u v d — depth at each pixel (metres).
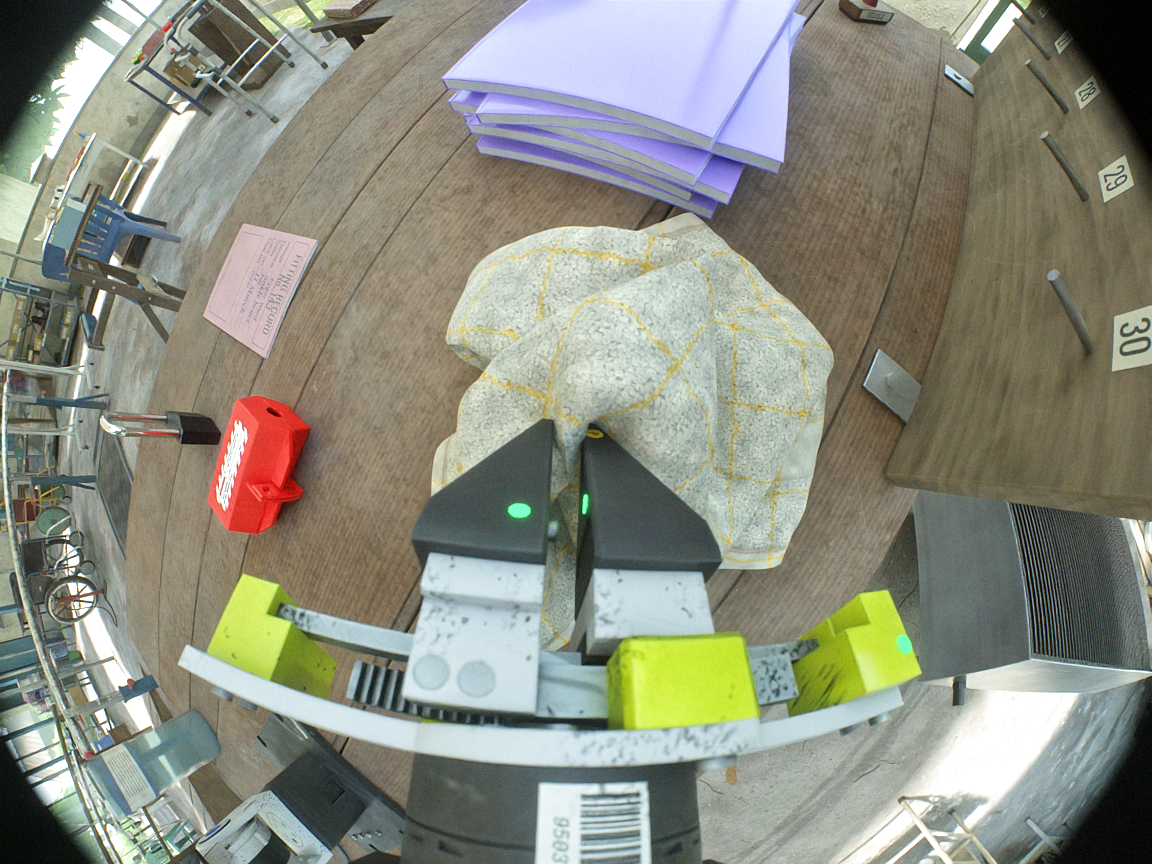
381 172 0.234
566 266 0.130
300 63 1.307
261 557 0.242
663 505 0.084
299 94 1.263
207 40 0.942
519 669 0.057
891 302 0.177
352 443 0.227
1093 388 0.052
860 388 0.181
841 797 0.783
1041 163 0.076
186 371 0.269
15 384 0.838
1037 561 0.371
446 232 0.222
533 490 0.084
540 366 0.117
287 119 1.257
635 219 0.203
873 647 0.058
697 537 0.074
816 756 0.819
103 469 1.507
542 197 0.212
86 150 0.959
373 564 0.223
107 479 1.485
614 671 0.056
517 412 0.125
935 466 0.133
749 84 0.140
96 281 0.592
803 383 0.151
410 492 0.220
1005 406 0.098
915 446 0.156
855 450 0.181
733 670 0.051
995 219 0.124
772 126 0.138
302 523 0.234
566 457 0.109
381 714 0.222
